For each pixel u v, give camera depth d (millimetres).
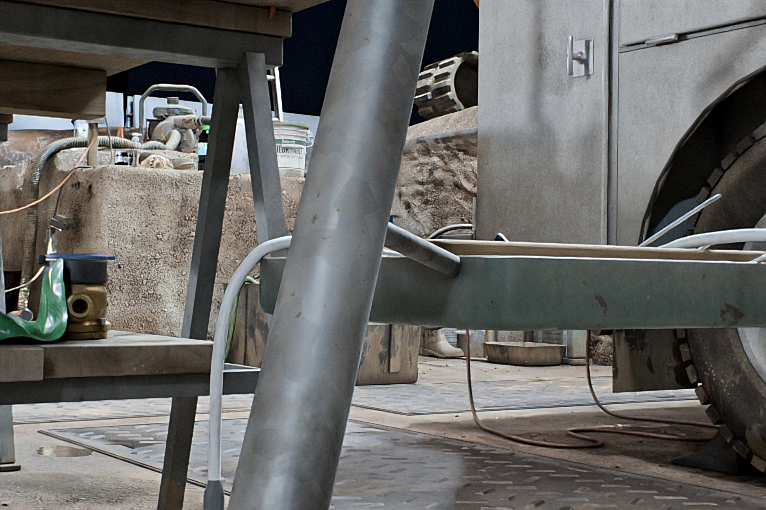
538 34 3234
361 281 434
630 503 2405
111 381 1549
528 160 3257
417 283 568
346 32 472
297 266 435
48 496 2436
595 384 5101
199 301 1936
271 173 1767
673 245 711
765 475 2823
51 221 5014
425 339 6887
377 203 445
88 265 1634
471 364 6282
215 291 5226
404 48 467
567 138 3132
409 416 3892
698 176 3160
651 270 572
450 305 547
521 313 530
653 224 3072
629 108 2984
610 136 3036
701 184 3166
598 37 3047
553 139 3176
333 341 422
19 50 2210
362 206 441
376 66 460
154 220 5040
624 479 2702
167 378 1590
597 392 4776
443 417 3879
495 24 3385
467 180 7595
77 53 2230
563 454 3108
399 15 469
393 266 585
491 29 3399
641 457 3077
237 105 1881
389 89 459
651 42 2893
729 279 601
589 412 4095
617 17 3025
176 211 5103
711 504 2412
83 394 1530
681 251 678
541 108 3218
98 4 1682
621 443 3329
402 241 490
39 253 5418
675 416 4013
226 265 5267
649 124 2928
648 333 3085
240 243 5314
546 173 3196
